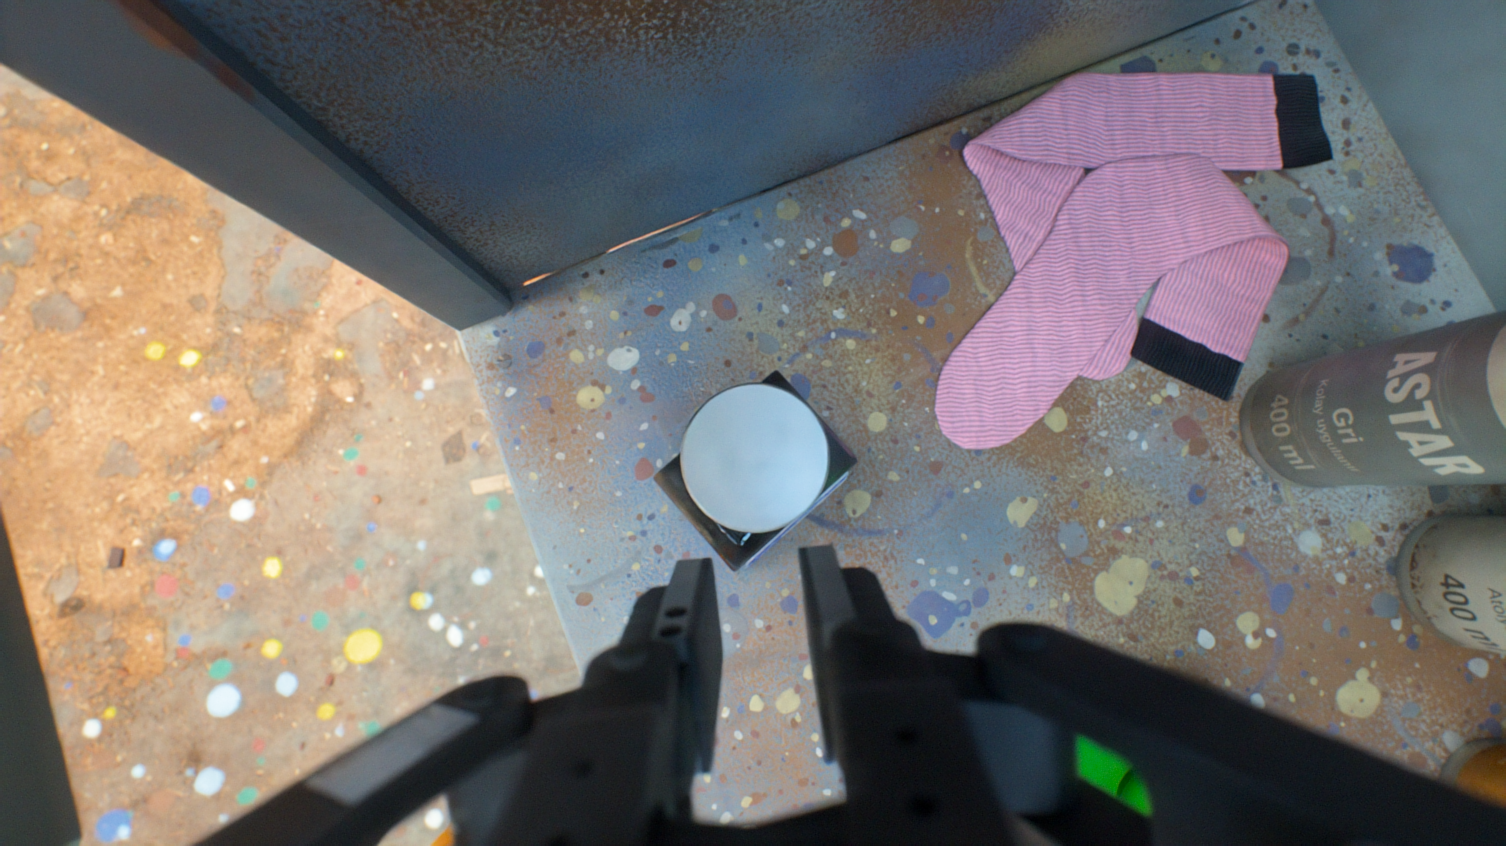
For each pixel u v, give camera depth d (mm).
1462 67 359
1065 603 357
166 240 1247
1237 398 373
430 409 1210
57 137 1272
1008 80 378
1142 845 78
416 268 293
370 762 75
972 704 84
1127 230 381
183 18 163
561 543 358
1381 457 297
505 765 83
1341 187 392
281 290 1237
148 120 176
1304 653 355
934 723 64
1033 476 366
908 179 389
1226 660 353
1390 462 296
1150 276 377
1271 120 393
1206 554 361
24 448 1191
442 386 1216
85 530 1172
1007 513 362
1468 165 372
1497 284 381
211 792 1115
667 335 374
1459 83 363
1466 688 353
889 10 275
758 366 372
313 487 1187
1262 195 390
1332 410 312
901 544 360
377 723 1133
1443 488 367
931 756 59
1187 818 65
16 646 111
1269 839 59
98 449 1192
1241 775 61
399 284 300
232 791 1116
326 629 1154
